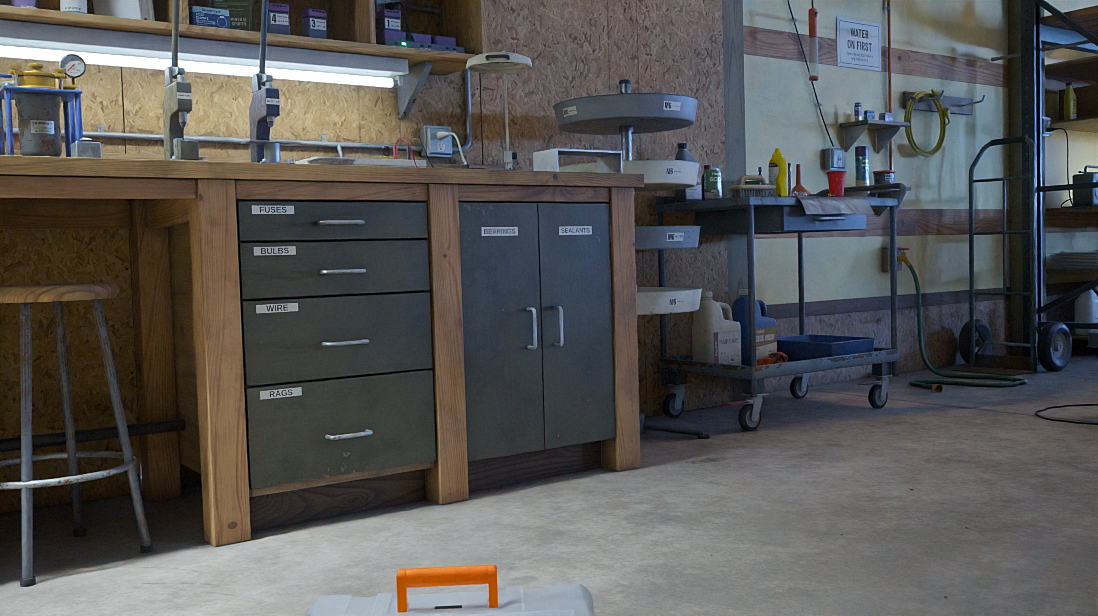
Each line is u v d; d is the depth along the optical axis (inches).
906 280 212.23
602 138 157.55
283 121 128.24
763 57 186.20
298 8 129.02
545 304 116.87
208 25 114.32
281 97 128.02
